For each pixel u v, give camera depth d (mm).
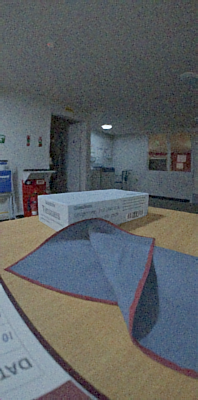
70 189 4194
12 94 2369
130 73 2033
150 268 144
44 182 3129
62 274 148
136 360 61
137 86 2431
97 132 5910
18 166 2716
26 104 2610
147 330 82
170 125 4559
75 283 135
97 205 270
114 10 865
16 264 157
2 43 1155
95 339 78
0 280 124
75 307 107
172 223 312
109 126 5075
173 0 624
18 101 2484
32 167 2923
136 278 121
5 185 2443
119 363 60
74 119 3524
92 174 5165
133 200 333
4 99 2288
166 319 89
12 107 2430
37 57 1574
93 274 151
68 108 3304
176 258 140
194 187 4688
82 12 897
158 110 3469
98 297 118
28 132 2752
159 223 315
